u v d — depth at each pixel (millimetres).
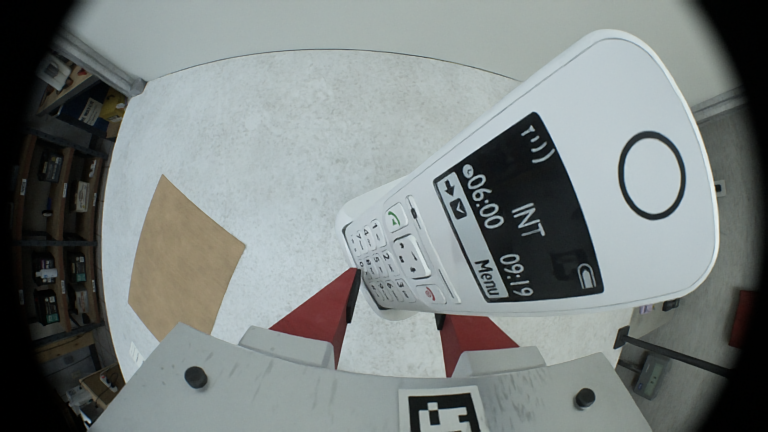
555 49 295
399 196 82
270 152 385
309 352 63
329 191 387
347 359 369
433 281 81
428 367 375
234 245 369
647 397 410
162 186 364
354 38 374
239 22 291
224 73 390
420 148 400
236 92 389
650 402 401
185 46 307
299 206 382
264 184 381
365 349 372
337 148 392
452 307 78
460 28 318
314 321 81
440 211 67
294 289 373
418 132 402
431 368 376
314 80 398
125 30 166
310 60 401
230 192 376
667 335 488
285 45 383
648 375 474
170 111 377
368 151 395
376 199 144
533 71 379
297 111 393
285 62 398
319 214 383
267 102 391
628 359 703
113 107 763
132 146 364
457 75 415
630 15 128
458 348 74
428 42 369
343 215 140
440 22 313
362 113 399
